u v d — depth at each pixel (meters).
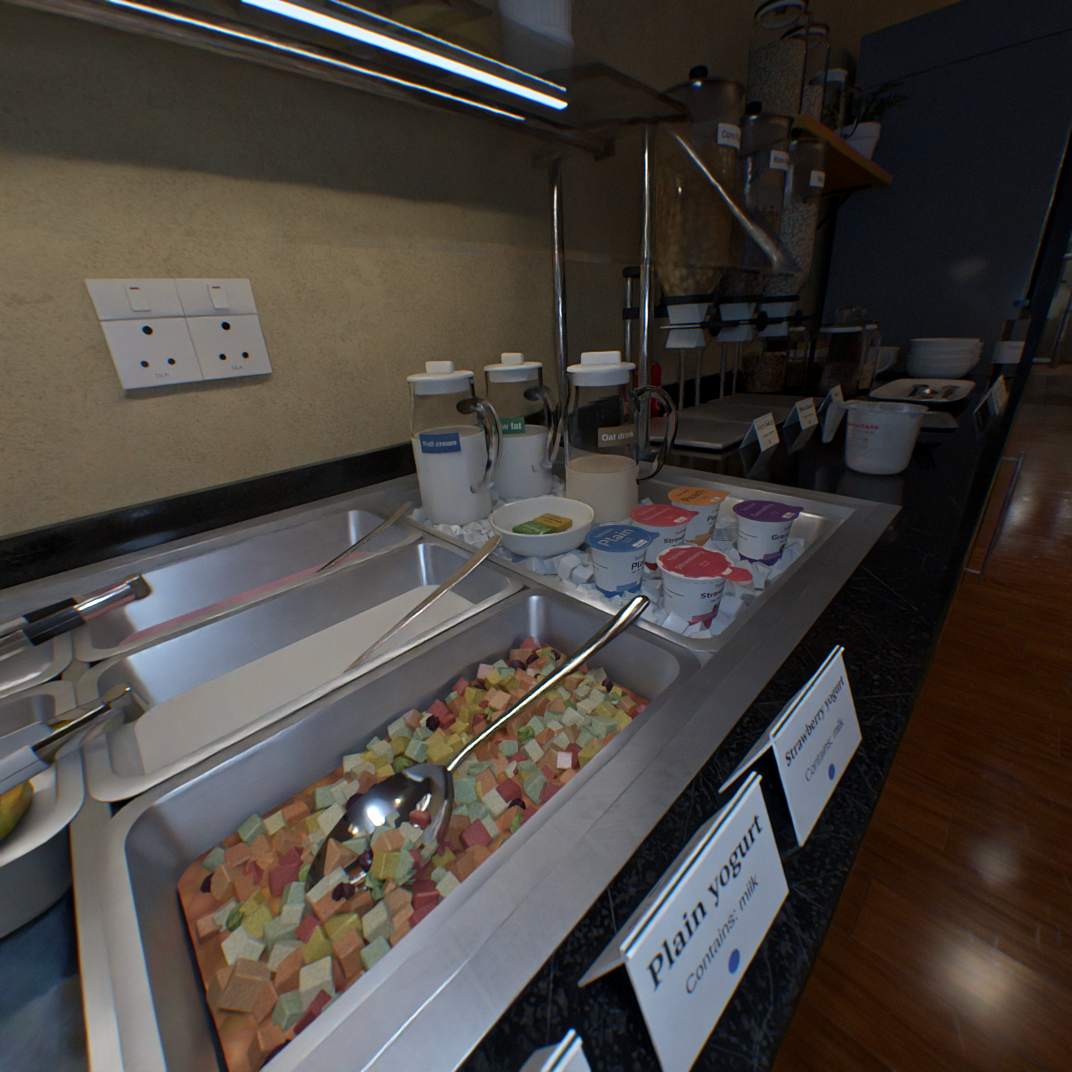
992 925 0.889
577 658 0.342
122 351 0.500
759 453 0.770
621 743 0.268
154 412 0.540
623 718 0.338
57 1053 0.276
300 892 0.235
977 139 1.402
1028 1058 0.718
